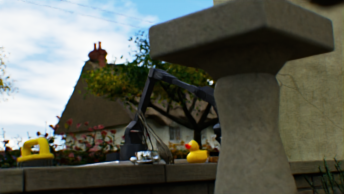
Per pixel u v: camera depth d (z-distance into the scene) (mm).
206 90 2173
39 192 1318
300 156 2977
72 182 1355
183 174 1694
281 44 1243
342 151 2817
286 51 1272
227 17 1171
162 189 1650
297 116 3010
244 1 1144
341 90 2848
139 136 2368
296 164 2274
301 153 2975
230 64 1256
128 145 2324
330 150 2862
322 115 2909
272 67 1275
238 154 1235
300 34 1215
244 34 1145
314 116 2940
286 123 3053
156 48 1310
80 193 1403
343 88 2841
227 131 1276
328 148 2871
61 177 1332
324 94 2911
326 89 2905
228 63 1257
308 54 1371
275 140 1253
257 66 1254
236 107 1256
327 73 2909
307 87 2983
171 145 7982
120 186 1528
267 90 1257
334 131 2856
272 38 1187
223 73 1283
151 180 1578
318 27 1297
